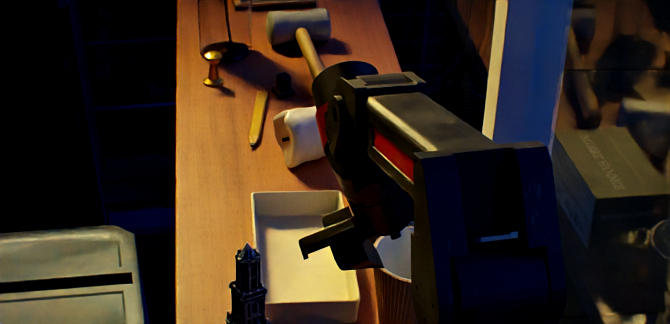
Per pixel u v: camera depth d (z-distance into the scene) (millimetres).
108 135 3760
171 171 3562
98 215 3243
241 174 1580
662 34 4576
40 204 3416
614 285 3198
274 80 1807
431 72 2907
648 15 4723
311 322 1318
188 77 1805
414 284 790
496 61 1392
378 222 1085
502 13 1358
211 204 1517
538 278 757
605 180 3650
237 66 1842
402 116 873
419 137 819
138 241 3269
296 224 1480
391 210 1073
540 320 765
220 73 1820
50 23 4441
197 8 2018
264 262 1410
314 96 1080
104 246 1965
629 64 4339
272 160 1612
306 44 1841
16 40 4311
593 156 3769
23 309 1815
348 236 1133
